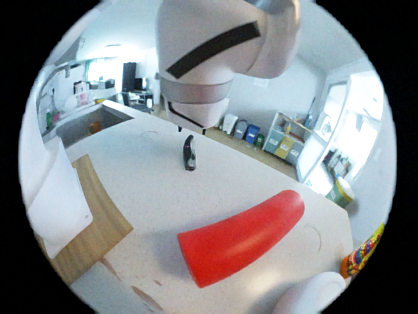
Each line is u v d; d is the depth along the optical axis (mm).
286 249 107
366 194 223
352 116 1458
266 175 237
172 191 163
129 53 2817
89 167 137
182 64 62
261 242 75
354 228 220
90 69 1918
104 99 562
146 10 494
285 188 212
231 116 2497
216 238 74
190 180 188
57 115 297
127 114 381
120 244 82
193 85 80
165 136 286
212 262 58
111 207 106
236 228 83
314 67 1173
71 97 299
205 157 247
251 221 89
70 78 343
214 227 87
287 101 1912
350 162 1497
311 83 1412
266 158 2111
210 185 188
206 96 92
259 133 2575
